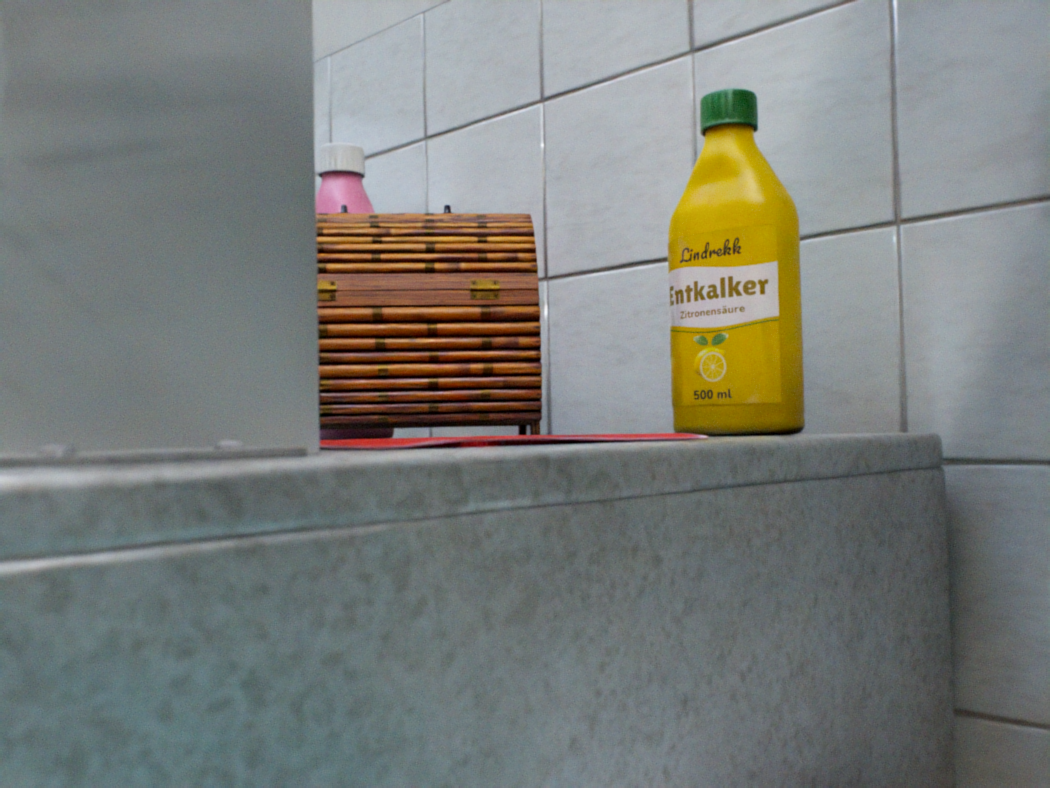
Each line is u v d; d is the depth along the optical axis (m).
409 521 0.315
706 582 0.427
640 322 0.798
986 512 0.616
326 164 0.861
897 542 0.560
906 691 0.560
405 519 0.314
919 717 0.571
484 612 0.334
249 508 0.274
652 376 0.789
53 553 0.238
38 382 0.274
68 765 0.237
